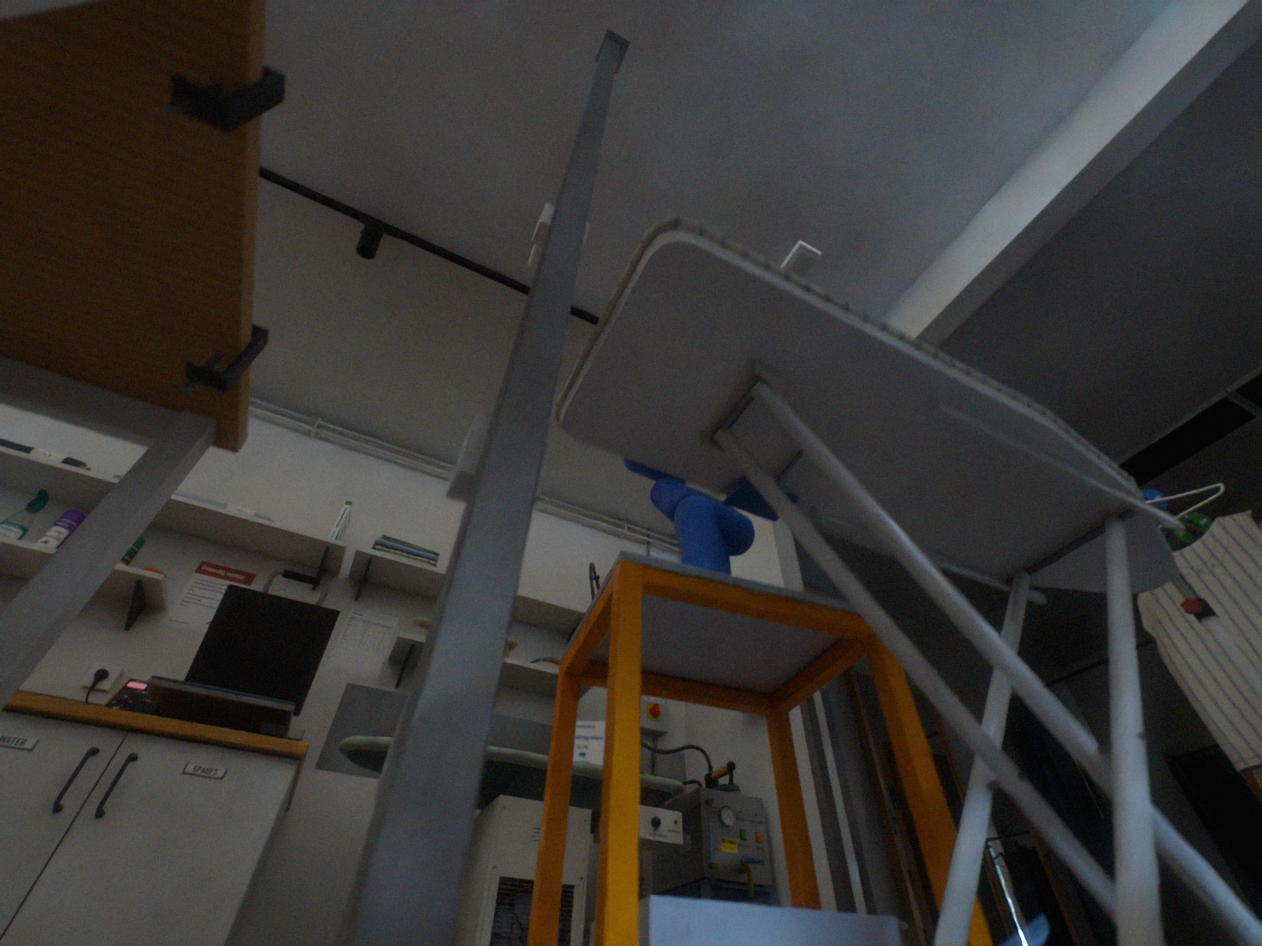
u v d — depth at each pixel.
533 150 2.176
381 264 2.506
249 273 0.712
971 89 2.011
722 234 2.384
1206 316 2.599
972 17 1.872
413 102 2.073
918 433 0.844
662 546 3.727
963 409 0.811
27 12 0.350
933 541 1.019
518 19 1.900
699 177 2.231
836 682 3.658
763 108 2.064
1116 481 0.905
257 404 3.039
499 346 2.787
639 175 2.230
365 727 2.316
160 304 0.724
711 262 0.668
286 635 2.109
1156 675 4.324
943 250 2.411
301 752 1.627
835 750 2.160
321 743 2.218
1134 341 2.696
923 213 2.308
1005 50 1.931
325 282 2.571
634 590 0.823
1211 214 2.288
